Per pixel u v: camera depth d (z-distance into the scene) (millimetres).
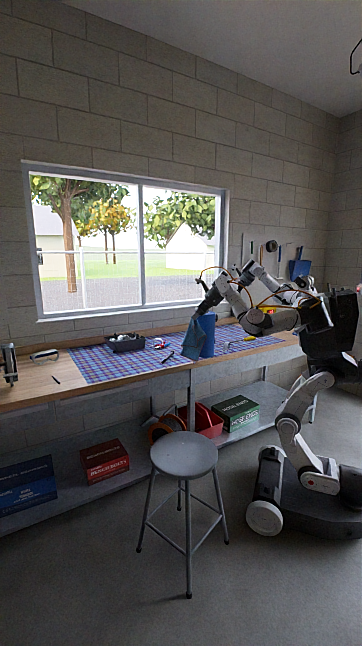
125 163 1947
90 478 1659
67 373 1560
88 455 1755
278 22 1720
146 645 1097
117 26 1740
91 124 1789
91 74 1728
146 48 1855
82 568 1390
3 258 1701
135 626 1159
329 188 3089
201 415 2163
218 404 2333
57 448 1998
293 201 2846
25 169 1715
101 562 1421
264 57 2048
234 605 1234
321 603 1233
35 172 1757
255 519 1577
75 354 1863
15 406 1257
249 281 1871
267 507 1519
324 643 1093
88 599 1256
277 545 1506
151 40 1859
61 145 1730
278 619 1179
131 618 1187
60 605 1230
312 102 2659
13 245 1714
